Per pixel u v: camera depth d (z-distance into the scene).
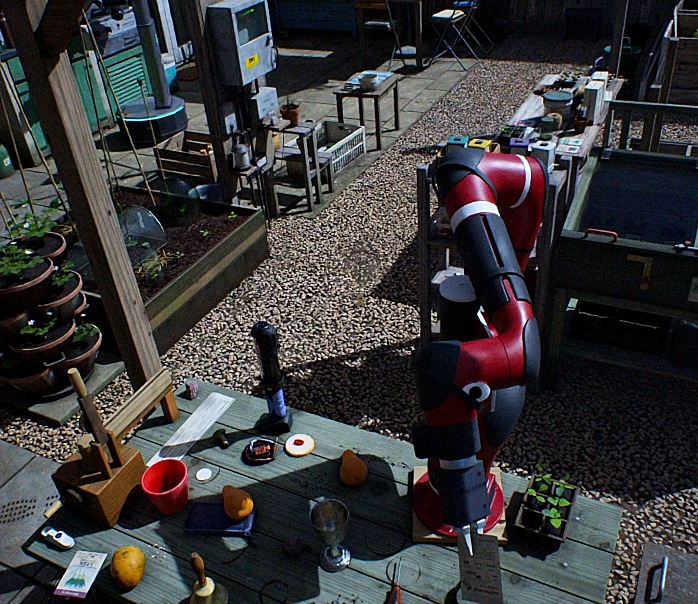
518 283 1.138
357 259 4.023
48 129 1.619
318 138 5.290
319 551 1.537
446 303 1.248
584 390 2.968
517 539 1.522
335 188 4.843
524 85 6.363
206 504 1.649
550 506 1.554
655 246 2.422
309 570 1.499
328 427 1.854
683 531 2.370
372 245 4.148
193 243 3.754
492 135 5.419
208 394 2.003
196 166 4.853
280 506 1.648
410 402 2.993
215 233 3.838
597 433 2.772
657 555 1.525
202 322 3.624
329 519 1.490
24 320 2.864
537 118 3.651
